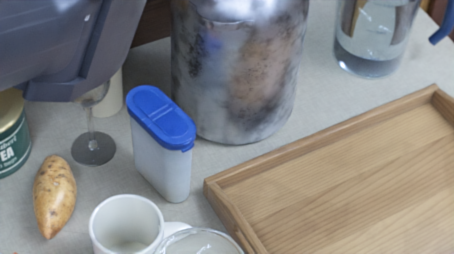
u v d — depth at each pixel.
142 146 0.960
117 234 0.930
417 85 1.131
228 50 0.912
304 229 0.964
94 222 0.868
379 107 1.058
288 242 0.952
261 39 0.902
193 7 0.899
